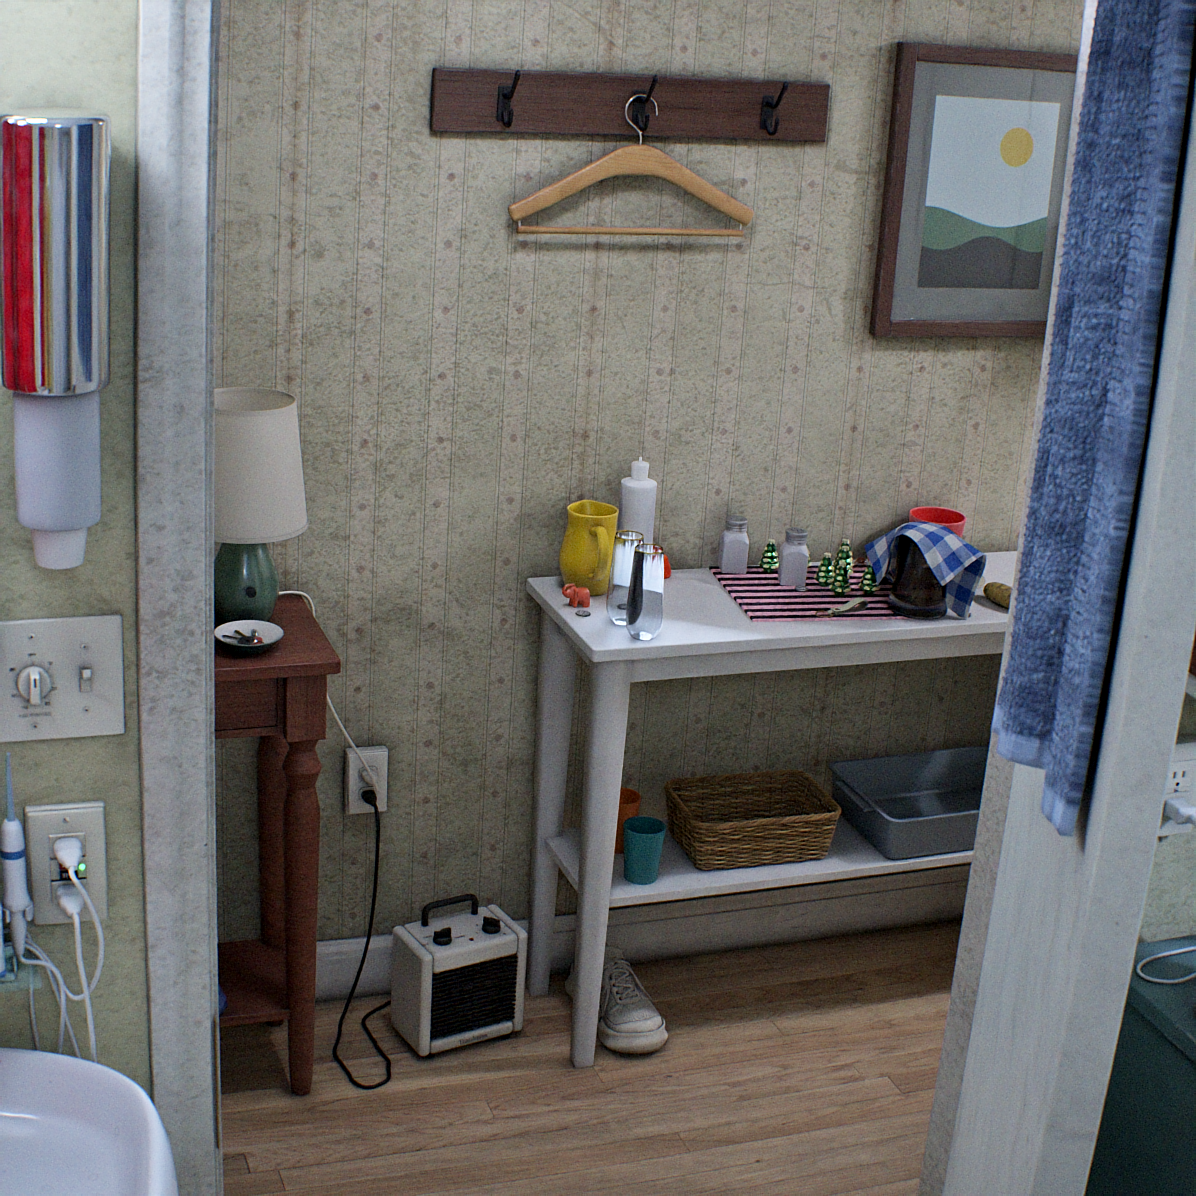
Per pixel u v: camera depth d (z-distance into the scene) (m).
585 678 3.505
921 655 3.339
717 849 3.385
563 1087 3.320
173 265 1.586
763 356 3.409
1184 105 1.086
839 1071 3.416
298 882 3.088
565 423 3.324
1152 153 1.133
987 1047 1.887
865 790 3.710
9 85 1.505
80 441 1.546
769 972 3.736
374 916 3.523
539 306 3.236
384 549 3.289
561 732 3.421
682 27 3.154
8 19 1.487
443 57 3.038
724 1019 3.563
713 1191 3.062
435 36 3.022
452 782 3.484
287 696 2.968
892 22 3.276
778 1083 3.370
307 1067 3.218
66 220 1.470
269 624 3.019
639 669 3.157
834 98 3.288
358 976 3.447
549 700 3.390
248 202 3.012
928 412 3.563
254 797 3.361
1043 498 1.381
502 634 3.419
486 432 3.281
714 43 3.182
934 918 3.959
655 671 3.169
